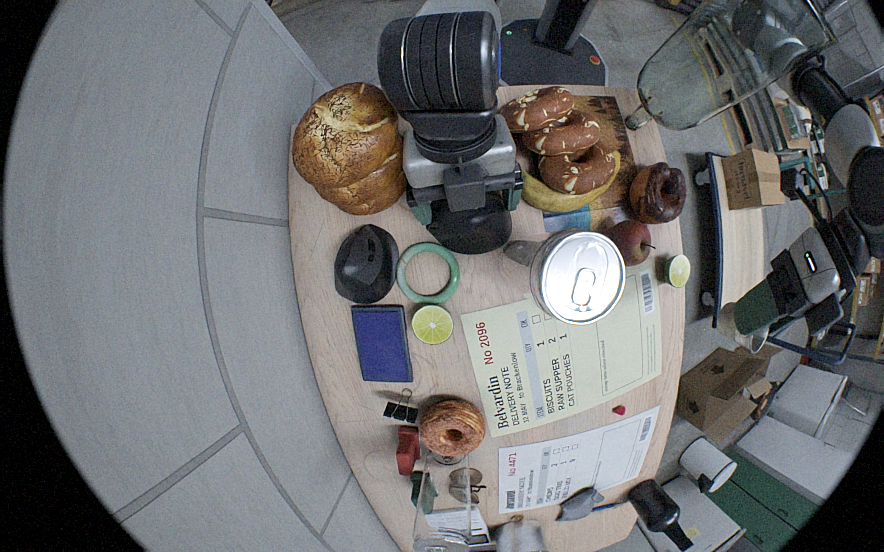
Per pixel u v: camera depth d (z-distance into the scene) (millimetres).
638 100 351
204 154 176
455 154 190
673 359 309
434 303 310
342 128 207
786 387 806
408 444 262
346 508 218
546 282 152
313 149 200
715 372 833
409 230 329
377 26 1177
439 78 137
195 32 127
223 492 72
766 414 823
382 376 297
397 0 1200
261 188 275
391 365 299
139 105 86
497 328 316
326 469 235
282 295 290
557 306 150
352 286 272
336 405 303
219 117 194
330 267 324
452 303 321
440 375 311
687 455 856
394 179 270
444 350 315
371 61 1151
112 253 67
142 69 78
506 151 205
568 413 302
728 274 852
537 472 289
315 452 234
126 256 81
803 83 79
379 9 1193
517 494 283
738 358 792
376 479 287
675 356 309
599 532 257
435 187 232
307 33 1183
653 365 308
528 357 312
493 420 302
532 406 304
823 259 58
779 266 103
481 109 166
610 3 1220
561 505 271
